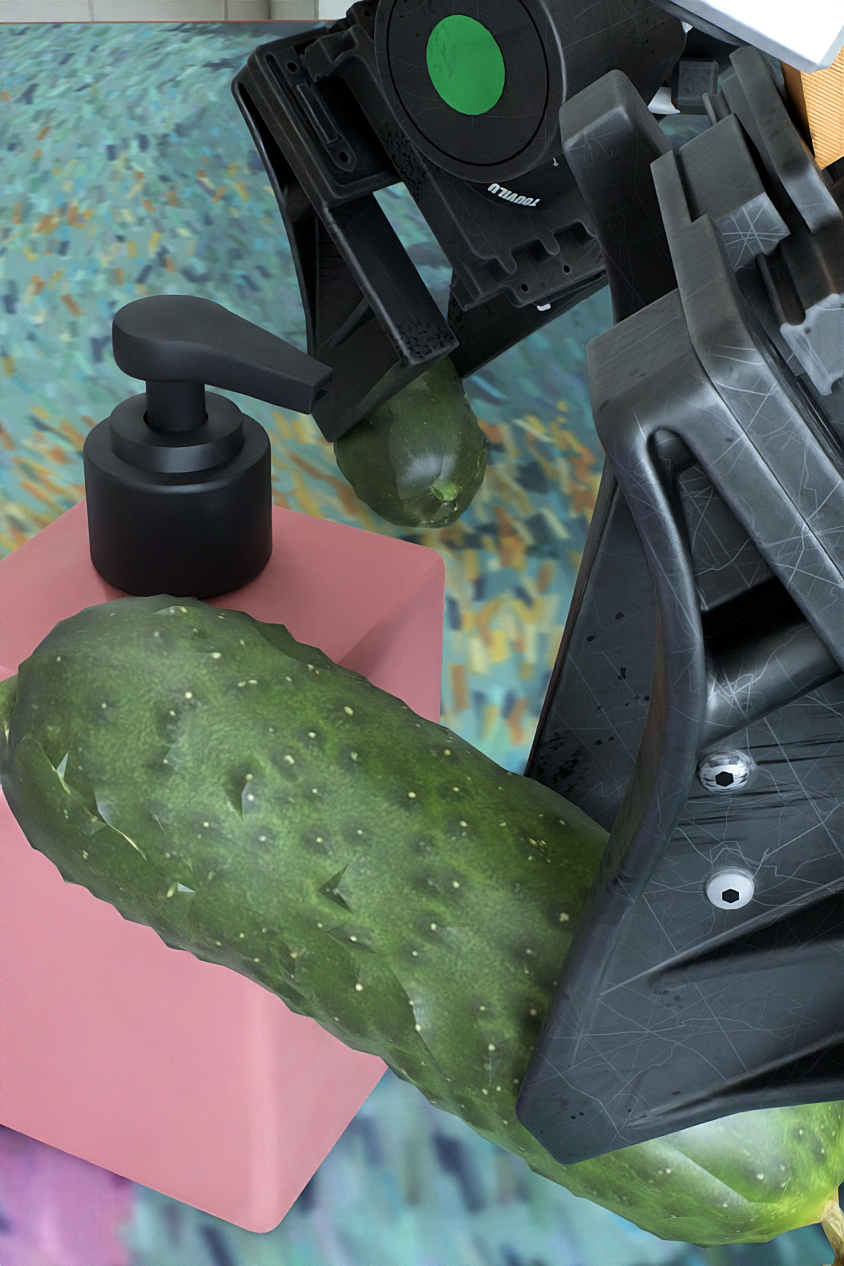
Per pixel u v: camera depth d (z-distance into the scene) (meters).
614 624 0.295
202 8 2.207
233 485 0.347
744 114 0.243
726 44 0.505
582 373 0.751
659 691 0.216
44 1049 0.402
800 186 0.202
